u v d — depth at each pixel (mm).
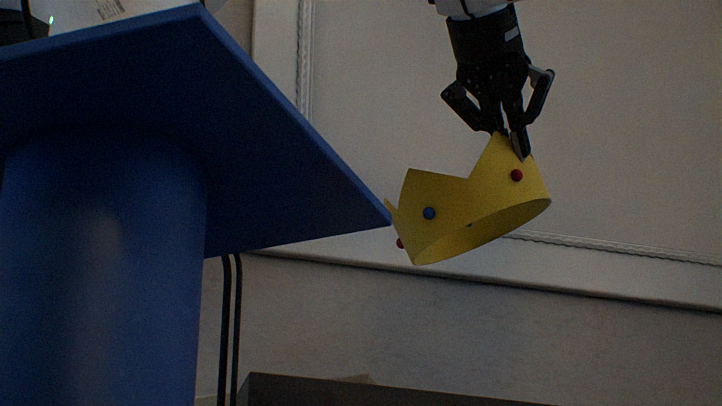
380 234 2087
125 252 1217
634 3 2514
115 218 1226
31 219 1235
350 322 2042
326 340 2023
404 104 2331
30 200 1244
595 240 2165
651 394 2108
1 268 1239
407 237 1885
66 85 1212
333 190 1350
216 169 1321
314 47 2332
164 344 1209
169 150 1273
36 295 1202
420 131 2318
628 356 2122
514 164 1863
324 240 2062
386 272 2084
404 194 1870
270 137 1275
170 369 1207
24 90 1219
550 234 2151
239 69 1189
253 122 1255
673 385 2121
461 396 1582
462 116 1877
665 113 2441
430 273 2090
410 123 2320
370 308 2057
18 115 1250
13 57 1181
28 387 1171
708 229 2373
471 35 1809
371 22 2376
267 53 2158
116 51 1170
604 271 2148
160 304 1218
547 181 2337
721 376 2145
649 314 2157
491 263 2110
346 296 2055
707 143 2437
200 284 1279
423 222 1857
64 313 1190
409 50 2372
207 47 1164
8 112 1247
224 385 1445
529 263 2125
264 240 1433
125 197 1236
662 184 2385
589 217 2330
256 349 1994
